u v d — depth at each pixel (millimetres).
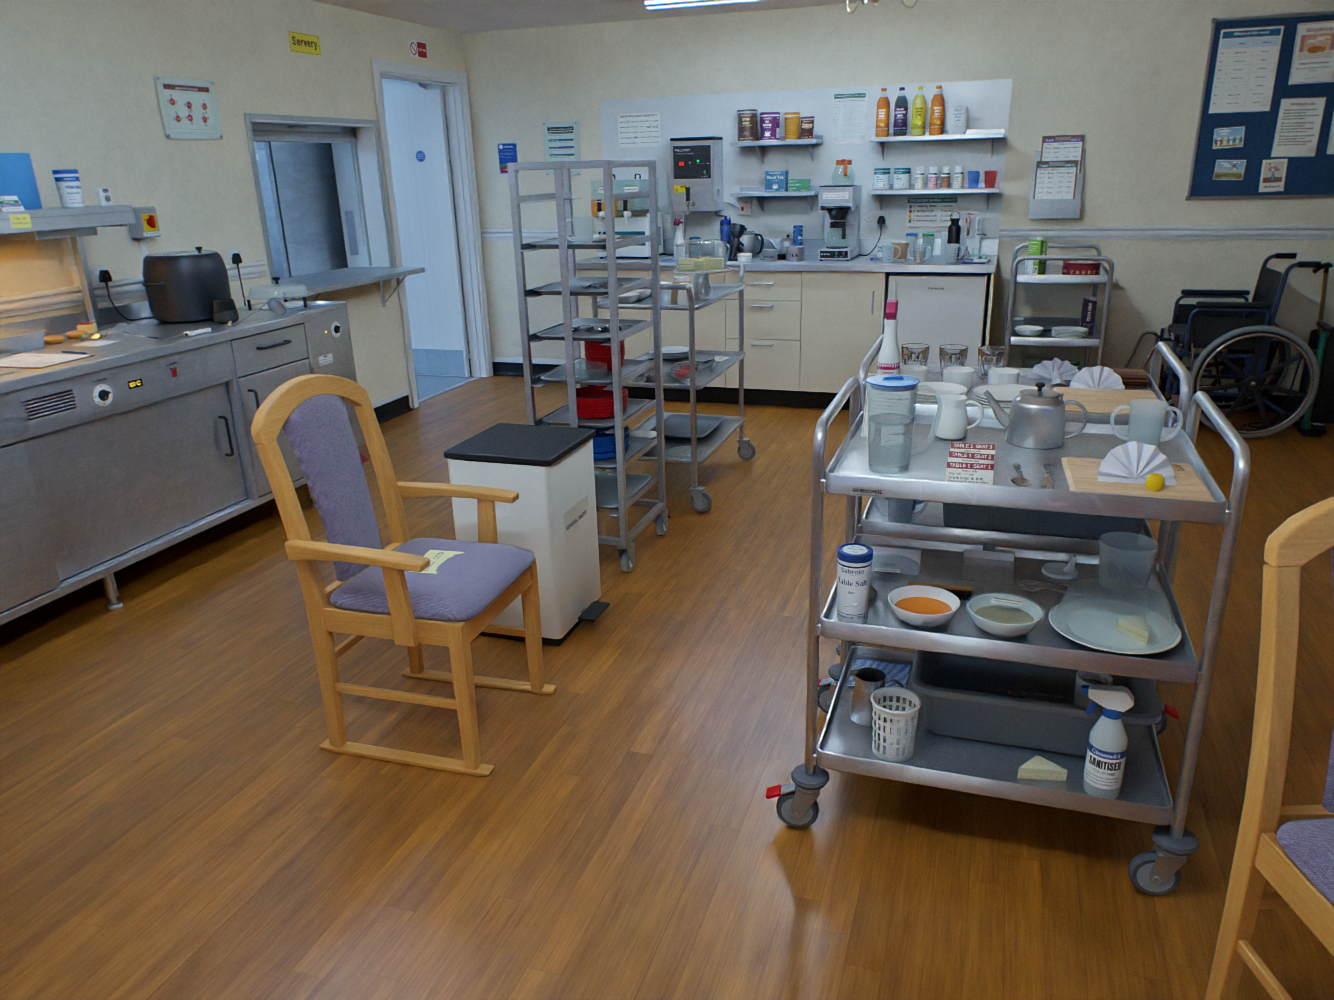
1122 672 1880
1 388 2969
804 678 2905
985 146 5738
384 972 1880
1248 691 2771
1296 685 2795
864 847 2185
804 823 2241
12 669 3089
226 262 4720
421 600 2384
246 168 4804
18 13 3652
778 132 5967
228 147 4683
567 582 3129
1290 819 1568
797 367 5938
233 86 4680
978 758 2159
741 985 1828
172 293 3974
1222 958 1671
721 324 6004
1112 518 2434
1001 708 2155
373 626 2425
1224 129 5322
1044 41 5470
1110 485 1853
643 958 1896
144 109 4214
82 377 3251
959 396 2237
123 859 2212
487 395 6655
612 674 2958
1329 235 5324
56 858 2221
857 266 5603
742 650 3082
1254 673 2865
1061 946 1897
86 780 2507
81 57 3912
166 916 2038
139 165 4214
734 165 6242
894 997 1792
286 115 5020
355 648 3164
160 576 3779
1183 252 5592
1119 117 5475
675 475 4834
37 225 3409
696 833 2246
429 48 6198
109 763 2577
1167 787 2008
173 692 2924
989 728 2188
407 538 2824
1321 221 5329
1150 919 1958
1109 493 1810
